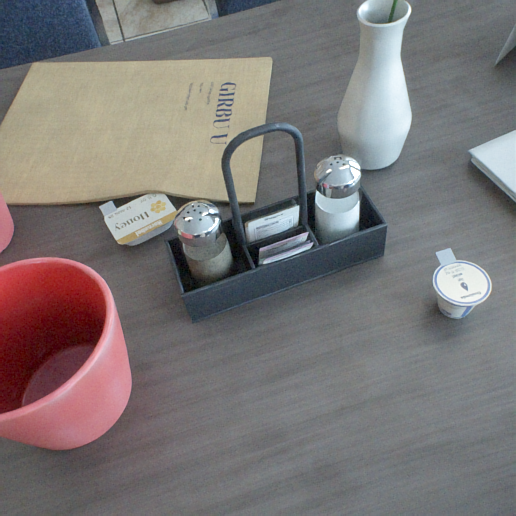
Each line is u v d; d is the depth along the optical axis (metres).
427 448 0.349
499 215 0.452
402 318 0.405
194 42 0.650
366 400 0.371
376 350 0.392
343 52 0.608
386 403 0.368
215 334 0.413
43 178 0.532
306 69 0.597
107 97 0.599
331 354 0.393
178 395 0.387
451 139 0.510
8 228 0.483
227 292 0.404
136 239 0.461
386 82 0.430
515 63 0.562
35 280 0.360
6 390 0.378
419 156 0.502
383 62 0.419
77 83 0.619
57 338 0.401
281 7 0.674
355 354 0.391
